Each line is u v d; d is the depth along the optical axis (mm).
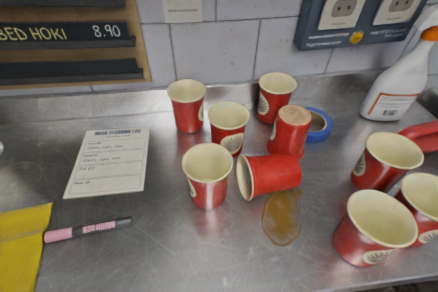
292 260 463
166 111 727
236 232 493
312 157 624
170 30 596
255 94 738
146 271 446
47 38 523
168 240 481
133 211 518
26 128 668
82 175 572
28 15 525
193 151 492
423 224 432
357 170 550
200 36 615
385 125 706
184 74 677
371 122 714
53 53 580
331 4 557
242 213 520
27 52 571
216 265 453
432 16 544
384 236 455
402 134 580
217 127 533
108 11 538
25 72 563
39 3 479
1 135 650
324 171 597
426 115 737
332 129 692
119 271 446
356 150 643
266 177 494
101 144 634
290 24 634
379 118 708
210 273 445
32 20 531
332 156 628
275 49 673
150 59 634
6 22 497
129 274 443
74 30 520
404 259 473
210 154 510
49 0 478
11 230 490
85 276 441
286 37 655
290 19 625
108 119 698
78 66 570
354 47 712
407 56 614
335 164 612
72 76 580
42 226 494
